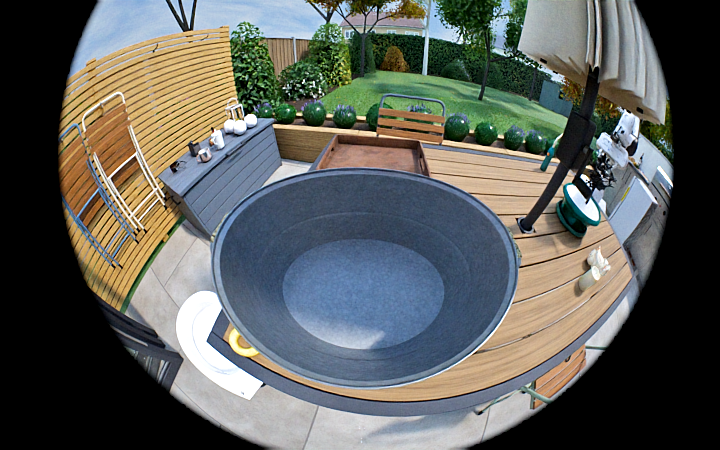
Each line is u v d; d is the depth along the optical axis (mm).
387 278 296
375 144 736
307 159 1910
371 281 291
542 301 163
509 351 104
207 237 948
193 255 770
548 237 306
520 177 566
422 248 332
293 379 104
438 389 86
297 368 64
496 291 133
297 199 293
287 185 274
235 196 1168
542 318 127
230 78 1477
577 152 195
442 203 279
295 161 1936
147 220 582
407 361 98
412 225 329
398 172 299
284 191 274
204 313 339
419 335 183
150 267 459
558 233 303
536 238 318
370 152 698
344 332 199
